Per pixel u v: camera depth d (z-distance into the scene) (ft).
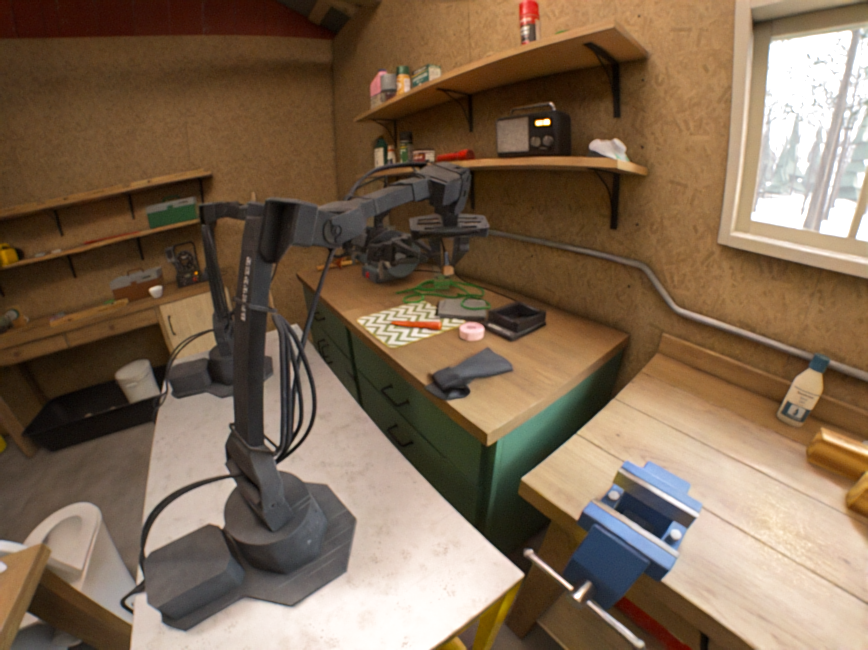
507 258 4.217
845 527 0.838
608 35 1.740
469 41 3.503
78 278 5.049
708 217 2.065
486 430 1.929
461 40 3.602
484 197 4.248
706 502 1.209
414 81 3.980
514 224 3.957
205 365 2.296
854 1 0.884
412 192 1.411
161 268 5.947
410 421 3.036
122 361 6.157
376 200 1.247
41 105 3.591
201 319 6.048
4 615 0.798
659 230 2.480
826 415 1.449
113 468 4.276
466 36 3.507
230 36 5.399
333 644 0.779
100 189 4.574
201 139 5.998
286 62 6.462
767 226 1.784
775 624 0.636
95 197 4.436
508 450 2.207
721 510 1.141
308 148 7.729
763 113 1.551
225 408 2.066
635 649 0.620
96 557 2.110
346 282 4.909
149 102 4.934
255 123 6.657
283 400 0.921
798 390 1.467
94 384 5.749
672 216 2.337
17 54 3.031
